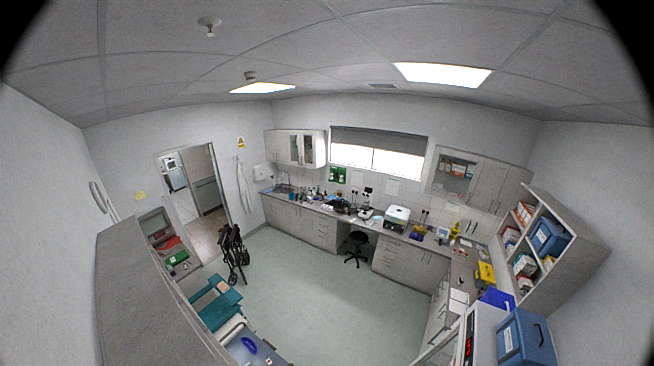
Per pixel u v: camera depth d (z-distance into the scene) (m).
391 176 2.625
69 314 0.216
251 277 2.946
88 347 0.220
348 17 0.400
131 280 0.450
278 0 0.306
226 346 1.292
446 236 2.205
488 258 1.943
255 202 3.755
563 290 0.611
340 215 2.855
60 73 0.227
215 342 0.824
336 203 3.044
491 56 0.437
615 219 0.374
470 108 1.595
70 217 0.422
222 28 0.403
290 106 2.992
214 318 1.799
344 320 2.321
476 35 0.342
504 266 1.541
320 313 2.417
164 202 2.208
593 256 0.454
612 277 0.345
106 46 0.253
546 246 0.749
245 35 0.486
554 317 0.659
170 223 2.230
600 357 0.275
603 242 0.434
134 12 0.192
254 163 3.397
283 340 2.082
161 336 0.325
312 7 0.350
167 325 0.351
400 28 0.431
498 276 1.603
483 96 1.113
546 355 0.412
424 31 0.417
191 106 2.051
